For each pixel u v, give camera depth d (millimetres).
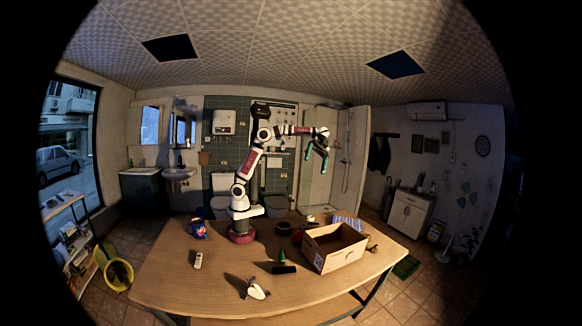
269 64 1698
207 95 2234
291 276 541
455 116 1158
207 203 2548
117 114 1461
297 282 506
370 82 1781
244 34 1030
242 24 878
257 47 1279
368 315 731
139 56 911
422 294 684
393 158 2604
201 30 862
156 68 1340
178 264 492
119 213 1539
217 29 897
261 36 1078
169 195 2314
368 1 448
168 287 350
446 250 1024
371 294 691
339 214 1147
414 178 2096
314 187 3089
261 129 695
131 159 1915
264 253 687
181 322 568
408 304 661
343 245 747
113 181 1476
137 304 493
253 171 827
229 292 422
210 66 1653
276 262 628
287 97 2775
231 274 519
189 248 621
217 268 537
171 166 2255
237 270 549
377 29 699
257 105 735
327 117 2902
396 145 2519
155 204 1868
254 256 657
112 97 1221
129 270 699
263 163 2574
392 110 2534
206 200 2534
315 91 2688
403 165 2358
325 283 493
